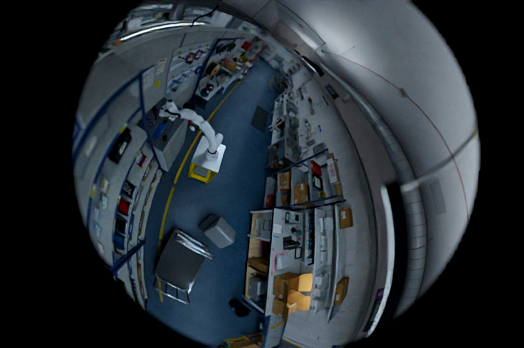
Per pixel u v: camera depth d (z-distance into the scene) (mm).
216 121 2748
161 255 655
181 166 1760
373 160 1515
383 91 940
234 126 3123
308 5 600
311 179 2002
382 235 879
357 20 343
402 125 854
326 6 428
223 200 2113
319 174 2310
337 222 1316
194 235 1392
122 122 236
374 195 1279
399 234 158
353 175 1843
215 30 996
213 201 1959
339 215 1407
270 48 7451
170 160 1385
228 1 428
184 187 1662
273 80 6980
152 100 866
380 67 648
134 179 575
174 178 1579
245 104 3859
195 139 2171
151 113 895
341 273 903
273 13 1608
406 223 157
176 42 563
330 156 1982
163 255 680
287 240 1684
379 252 760
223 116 2973
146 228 802
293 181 2323
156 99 951
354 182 1770
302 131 3659
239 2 552
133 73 164
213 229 1130
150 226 880
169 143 1080
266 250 1944
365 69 1028
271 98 5466
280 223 1784
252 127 3628
